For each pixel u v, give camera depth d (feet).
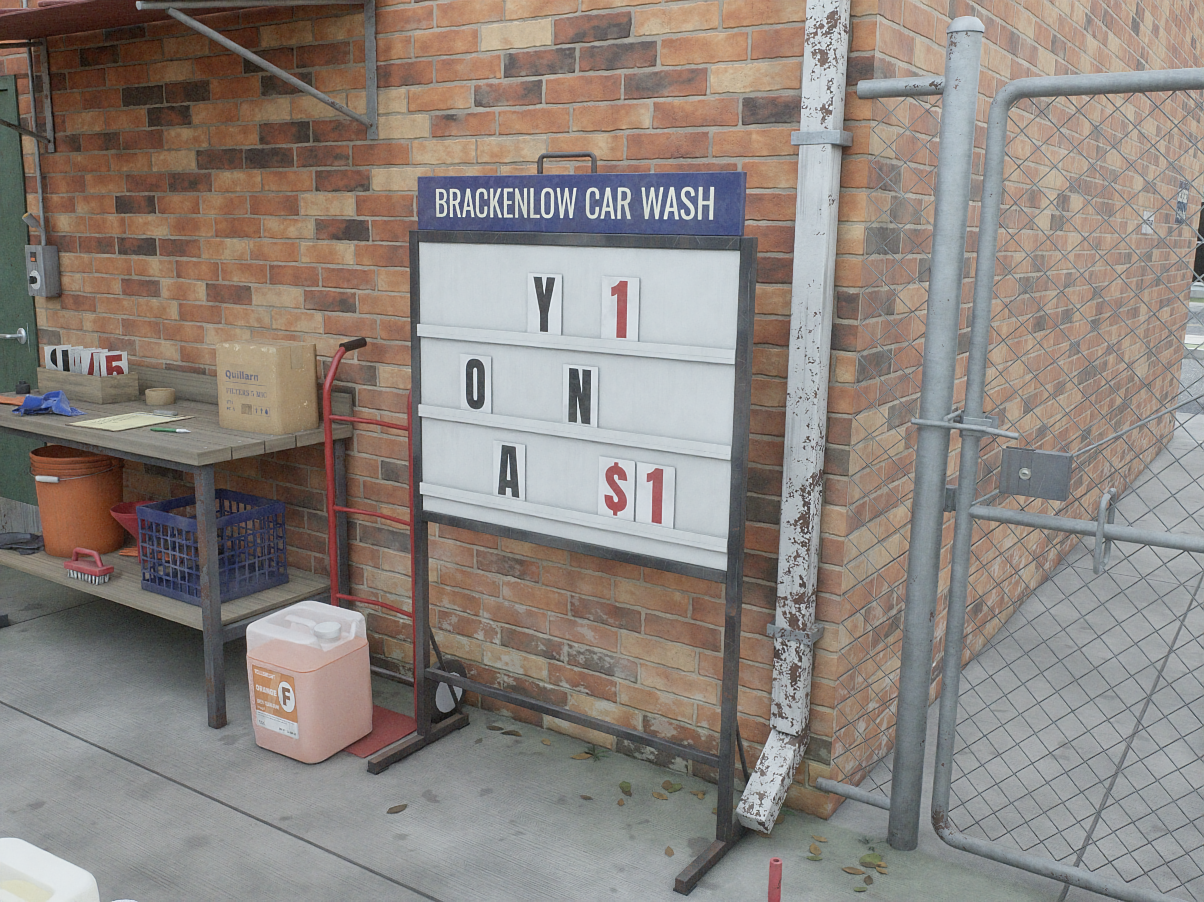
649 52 9.230
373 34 10.829
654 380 8.574
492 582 11.116
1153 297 22.045
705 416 8.373
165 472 13.877
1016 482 7.913
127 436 10.961
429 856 8.779
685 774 10.163
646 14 9.191
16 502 15.990
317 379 11.565
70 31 13.035
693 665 9.929
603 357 8.804
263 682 10.265
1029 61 11.903
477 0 10.118
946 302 8.084
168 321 13.373
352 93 11.146
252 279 12.414
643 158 9.416
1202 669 12.918
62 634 13.354
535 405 9.256
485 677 11.371
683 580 9.849
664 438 8.558
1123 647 13.571
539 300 9.040
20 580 15.330
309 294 11.941
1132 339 20.419
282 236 12.035
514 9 9.909
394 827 9.194
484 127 10.296
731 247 8.008
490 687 10.067
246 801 9.565
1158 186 20.783
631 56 9.329
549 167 9.963
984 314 8.000
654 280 8.436
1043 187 13.142
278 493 12.733
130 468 14.283
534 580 10.807
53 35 13.557
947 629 8.521
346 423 11.827
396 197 11.034
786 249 8.825
